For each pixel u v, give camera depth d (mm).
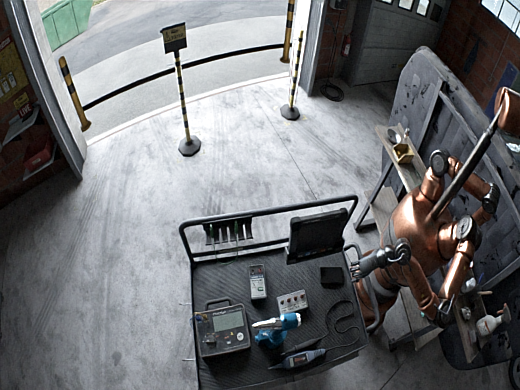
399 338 1571
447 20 3539
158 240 2009
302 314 956
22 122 1516
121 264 1844
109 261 1840
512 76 2191
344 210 877
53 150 1967
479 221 766
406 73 1487
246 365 833
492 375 1219
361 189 2469
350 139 2898
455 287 619
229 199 2295
